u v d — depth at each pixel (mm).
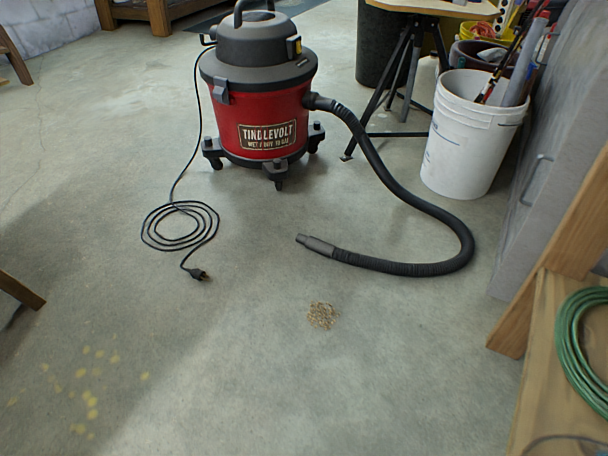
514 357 895
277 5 3254
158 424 799
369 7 1733
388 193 1369
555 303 639
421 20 1274
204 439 779
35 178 1454
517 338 851
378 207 1313
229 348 932
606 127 638
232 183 1416
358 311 1007
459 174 1269
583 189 580
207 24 2858
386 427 796
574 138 678
